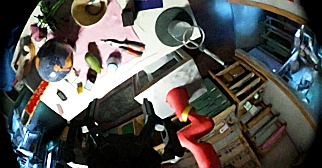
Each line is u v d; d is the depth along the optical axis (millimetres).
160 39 590
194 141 546
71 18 382
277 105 1254
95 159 88
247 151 1254
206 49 434
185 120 676
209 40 1651
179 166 1722
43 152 1926
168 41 609
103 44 529
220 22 1484
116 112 2079
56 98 613
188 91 895
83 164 83
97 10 402
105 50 552
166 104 921
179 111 706
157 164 102
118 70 648
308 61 1185
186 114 661
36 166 1602
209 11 1342
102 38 508
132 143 116
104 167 85
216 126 1541
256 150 1236
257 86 1576
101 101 1830
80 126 115
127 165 94
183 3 498
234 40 1756
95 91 687
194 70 780
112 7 428
